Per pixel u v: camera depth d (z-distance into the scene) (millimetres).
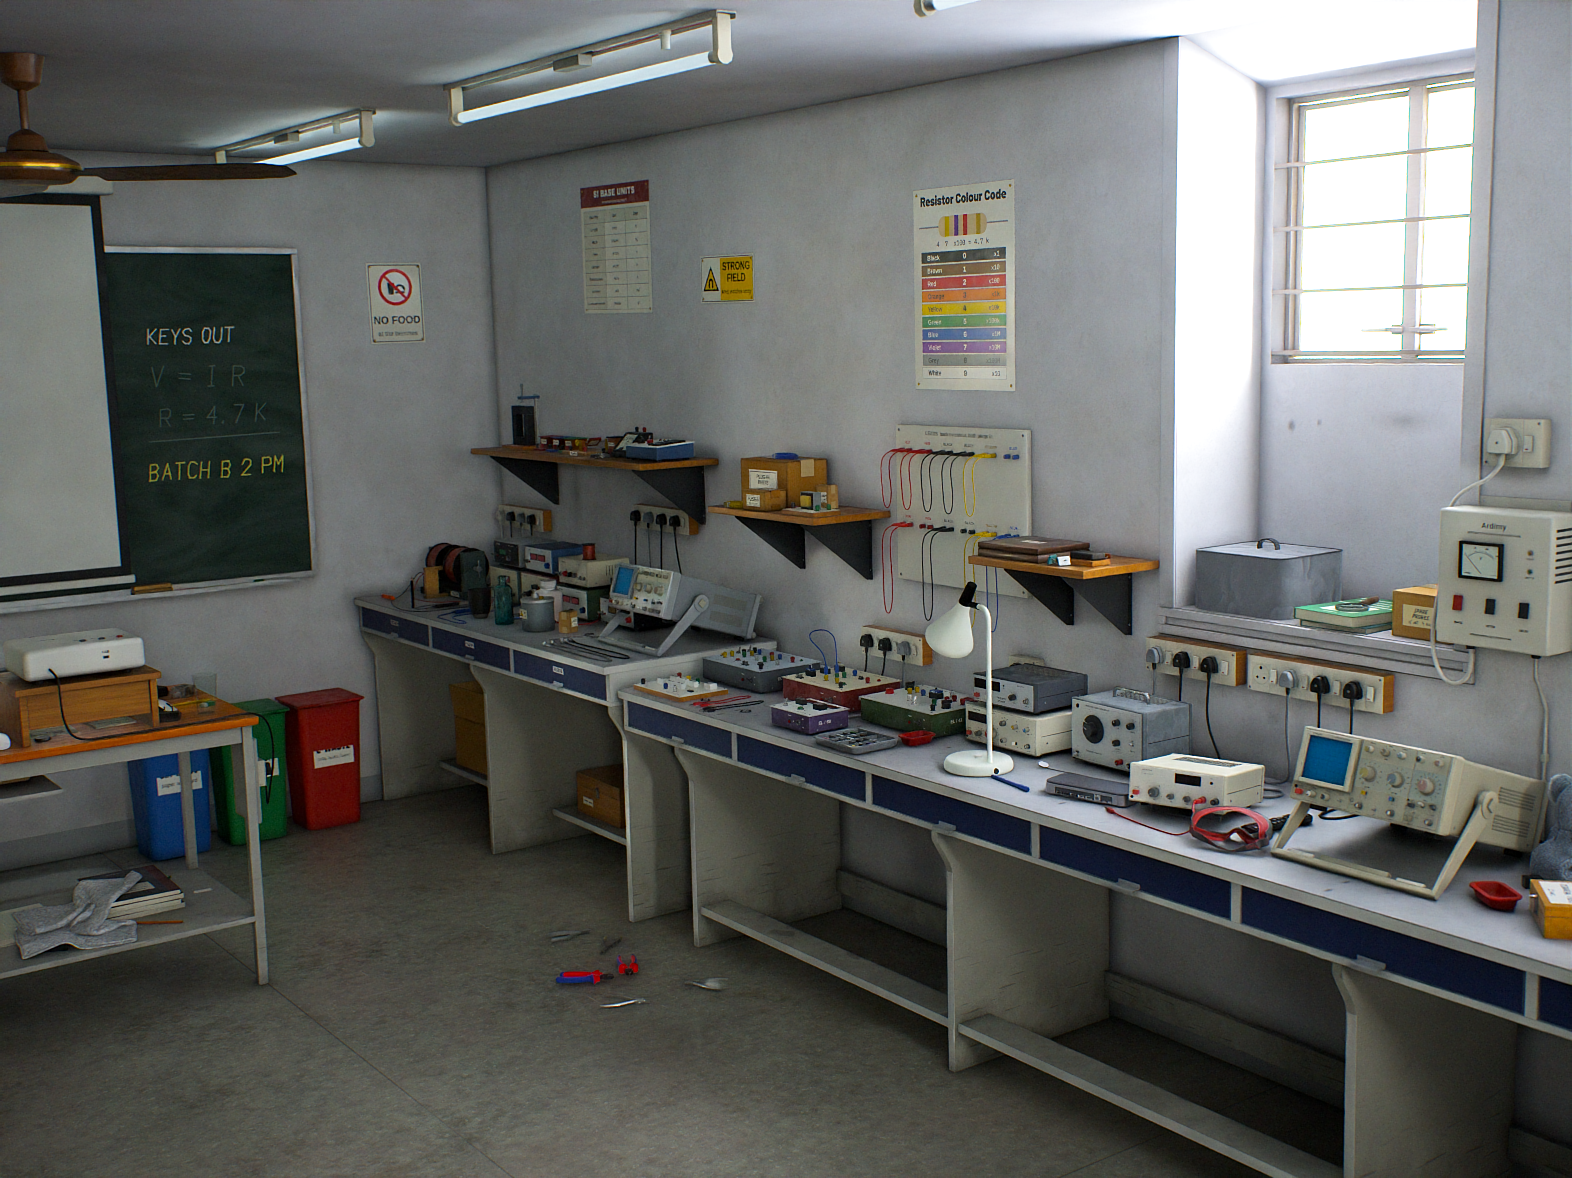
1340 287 4217
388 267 6649
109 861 6130
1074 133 4342
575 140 5944
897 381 4984
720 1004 4693
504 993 4810
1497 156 3457
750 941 5166
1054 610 4489
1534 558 3379
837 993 4750
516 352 6798
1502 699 3570
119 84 4449
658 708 5038
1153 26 3909
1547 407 3428
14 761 4460
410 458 6781
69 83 4419
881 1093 4130
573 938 5229
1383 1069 3342
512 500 6956
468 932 5305
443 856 6081
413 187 6678
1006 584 4683
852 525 5117
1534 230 3412
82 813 6193
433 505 6858
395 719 6816
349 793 6497
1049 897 4370
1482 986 2998
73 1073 4370
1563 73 3335
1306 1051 4020
